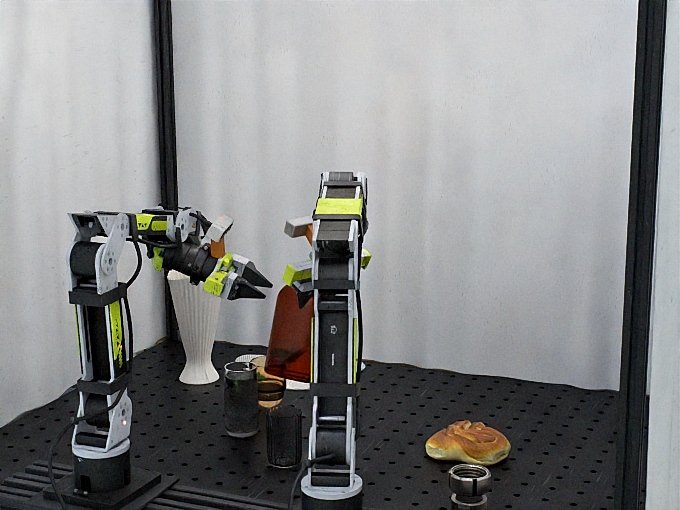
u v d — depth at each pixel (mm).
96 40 2765
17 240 2574
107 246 2044
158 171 3061
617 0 2575
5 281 2543
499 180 2754
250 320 3074
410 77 2781
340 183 2152
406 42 2768
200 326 2781
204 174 3028
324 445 1961
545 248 2744
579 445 2461
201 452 2436
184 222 2284
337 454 1961
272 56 2896
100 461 2098
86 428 2152
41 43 2584
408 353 2934
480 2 2680
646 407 2659
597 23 2598
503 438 2385
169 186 3032
